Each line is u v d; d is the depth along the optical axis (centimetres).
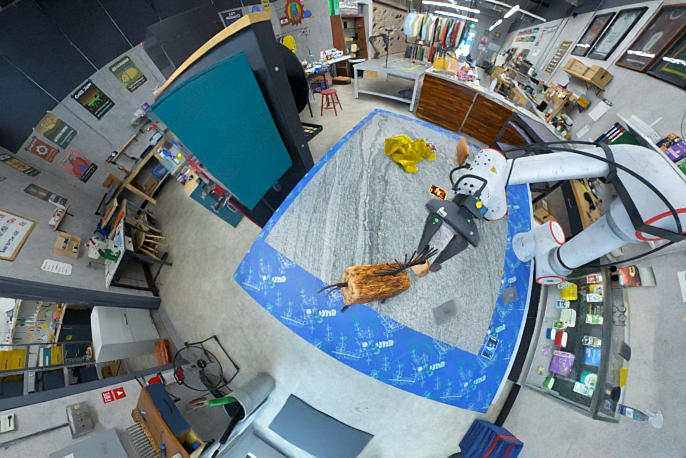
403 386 39.3
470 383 36.2
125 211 110.9
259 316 128.7
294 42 272.9
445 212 28.5
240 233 163.3
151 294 122.5
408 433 78.4
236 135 43.8
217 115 33.3
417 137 83.0
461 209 26.2
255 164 59.0
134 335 79.3
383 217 63.3
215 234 165.4
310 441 77.5
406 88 302.9
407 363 42.7
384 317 49.6
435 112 204.8
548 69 118.0
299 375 107.4
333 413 91.8
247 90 36.3
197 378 68.1
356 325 49.0
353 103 264.1
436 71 147.9
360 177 71.5
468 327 45.0
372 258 57.4
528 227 57.8
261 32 22.8
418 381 39.5
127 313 87.7
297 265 57.8
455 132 220.5
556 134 103.2
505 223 59.4
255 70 35.6
